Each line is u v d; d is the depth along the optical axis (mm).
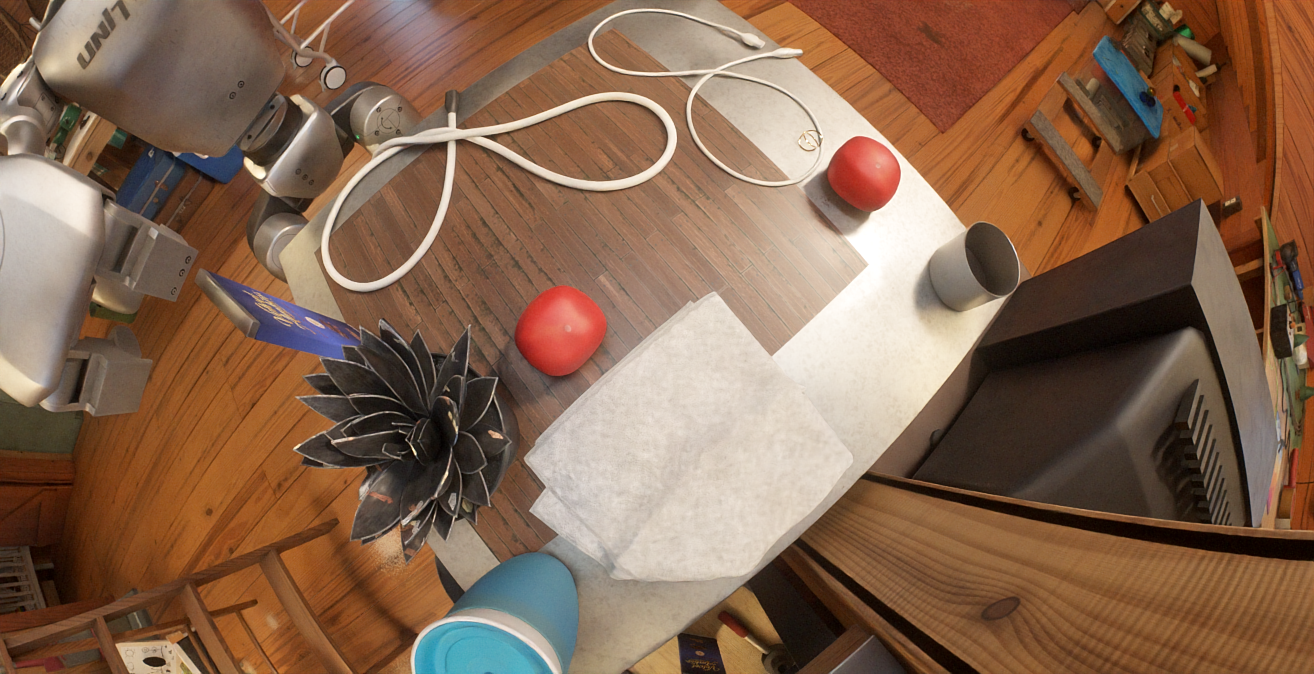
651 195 353
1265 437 139
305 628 738
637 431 313
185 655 722
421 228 351
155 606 911
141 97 172
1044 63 1374
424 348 236
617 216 350
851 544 274
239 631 937
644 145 362
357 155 1249
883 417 322
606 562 301
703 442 300
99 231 64
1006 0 1456
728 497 299
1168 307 199
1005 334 438
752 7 1353
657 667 747
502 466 234
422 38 1348
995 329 475
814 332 335
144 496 1011
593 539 306
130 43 127
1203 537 57
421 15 1379
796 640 300
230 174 1236
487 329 334
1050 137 1134
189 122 242
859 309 338
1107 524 106
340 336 265
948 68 1314
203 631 491
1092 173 1142
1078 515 125
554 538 308
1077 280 355
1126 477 208
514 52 1312
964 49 1343
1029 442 297
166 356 1125
